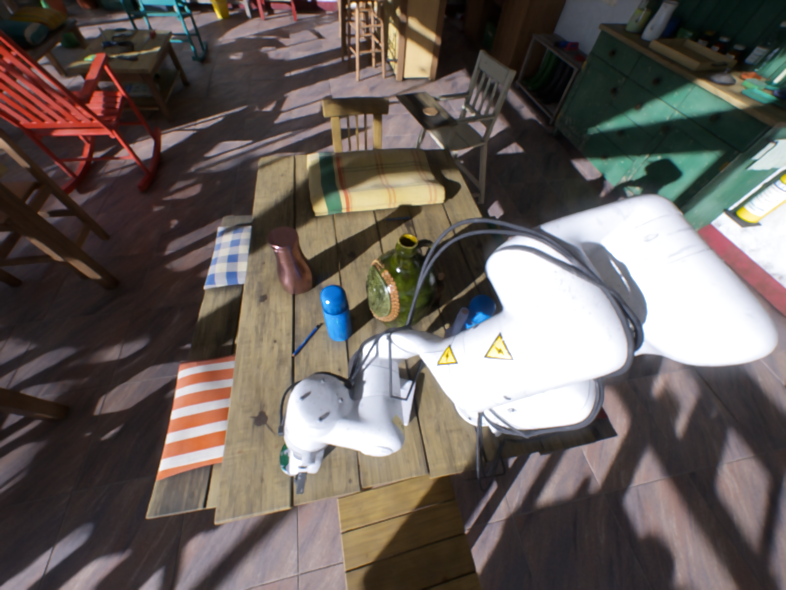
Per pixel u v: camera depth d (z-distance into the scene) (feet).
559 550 4.012
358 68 11.584
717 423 5.096
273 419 2.370
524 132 10.392
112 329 5.401
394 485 3.056
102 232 6.434
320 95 11.053
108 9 14.553
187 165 8.220
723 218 7.259
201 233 6.839
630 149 7.689
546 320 0.795
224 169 8.222
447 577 2.691
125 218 6.960
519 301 0.861
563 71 10.818
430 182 3.950
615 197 8.556
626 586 3.855
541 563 3.926
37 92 5.598
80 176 7.568
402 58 11.561
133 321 5.513
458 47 14.795
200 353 3.721
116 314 5.572
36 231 4.589
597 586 3.837
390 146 9.392
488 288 3.239
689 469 4.668
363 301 3.049
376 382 1.263
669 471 4.634
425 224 3.755
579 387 1.234
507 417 1.550
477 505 4.233
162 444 4.431
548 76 11.472
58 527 3.857
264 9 16.174
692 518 4.313
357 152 4.269
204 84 10.962
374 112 5.237
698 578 3.949
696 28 7.303
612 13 9.279
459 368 0.938
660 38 7.537
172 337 5.380
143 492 4.101
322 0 16.462
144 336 5.361
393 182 3.976
